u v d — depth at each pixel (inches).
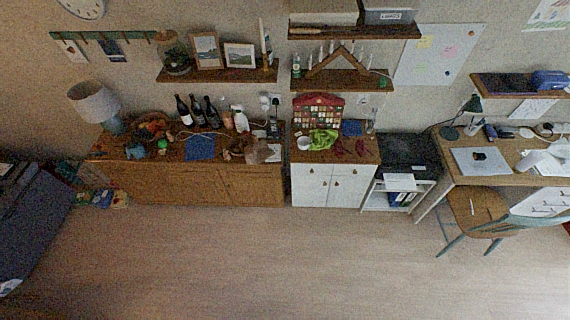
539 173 65.43
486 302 74.39
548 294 75.06
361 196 82.86
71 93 65.18
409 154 72.02
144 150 70.11
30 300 78.69
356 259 82.61
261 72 57.22
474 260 81.25
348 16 45.68
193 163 68.83
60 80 69.79
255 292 77.93
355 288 77.67
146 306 76.68
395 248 84.24
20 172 80.30
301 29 45.37
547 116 72.24
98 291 79.55
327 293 77.12
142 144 73.19
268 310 75.03
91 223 93.00
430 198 77.82
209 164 68.74
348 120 74.79
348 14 45.41
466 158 67.98
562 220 53.03
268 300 76.54
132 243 88.14
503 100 68.40
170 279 80.91
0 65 66.69
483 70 61.42
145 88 70.70
